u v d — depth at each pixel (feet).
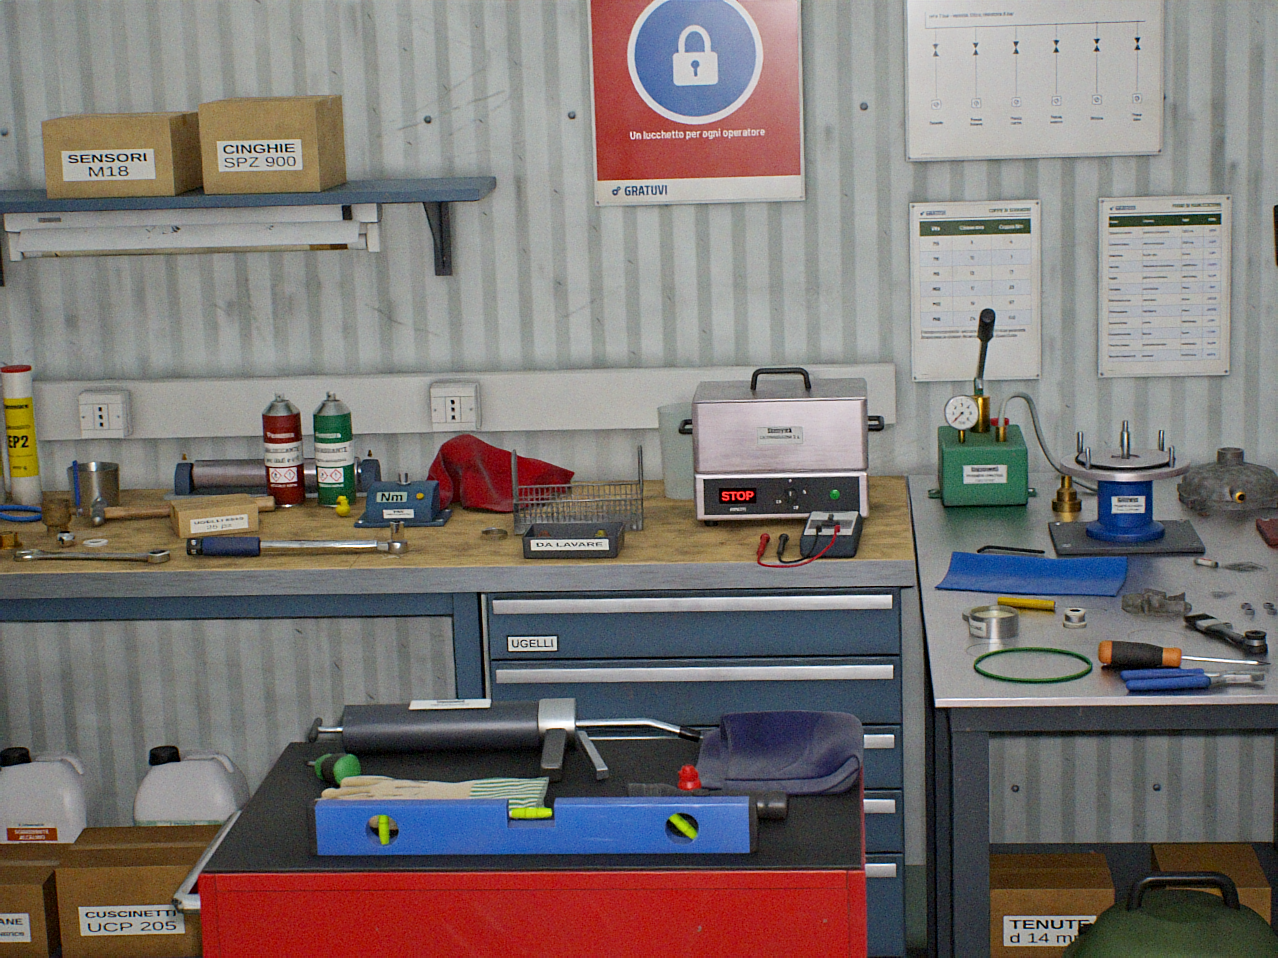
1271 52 13.998
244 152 13.889
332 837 8.372
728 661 12.915
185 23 14.435
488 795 8.710
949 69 14.137
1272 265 14.237
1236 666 10.623
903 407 14.565
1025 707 10.371
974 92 14.152
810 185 14.356
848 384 13.660
